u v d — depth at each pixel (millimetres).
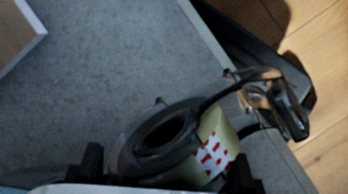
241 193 236
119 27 407
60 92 426
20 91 436
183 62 398
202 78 396
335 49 1075
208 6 1003
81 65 419
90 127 424
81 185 197
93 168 243
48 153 436
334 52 1077
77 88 422
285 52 1102
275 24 1100
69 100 425
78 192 192
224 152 259
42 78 429
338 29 1068
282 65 984
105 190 195
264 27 1107
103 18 409
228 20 997
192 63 397
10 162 447
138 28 403
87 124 424
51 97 429
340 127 1093
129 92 412
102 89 417
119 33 408
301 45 1092
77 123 426
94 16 411
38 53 427
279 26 1098
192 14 408
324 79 1089
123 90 413
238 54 1009
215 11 1001
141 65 407
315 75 1093
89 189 195
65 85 425
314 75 1093
